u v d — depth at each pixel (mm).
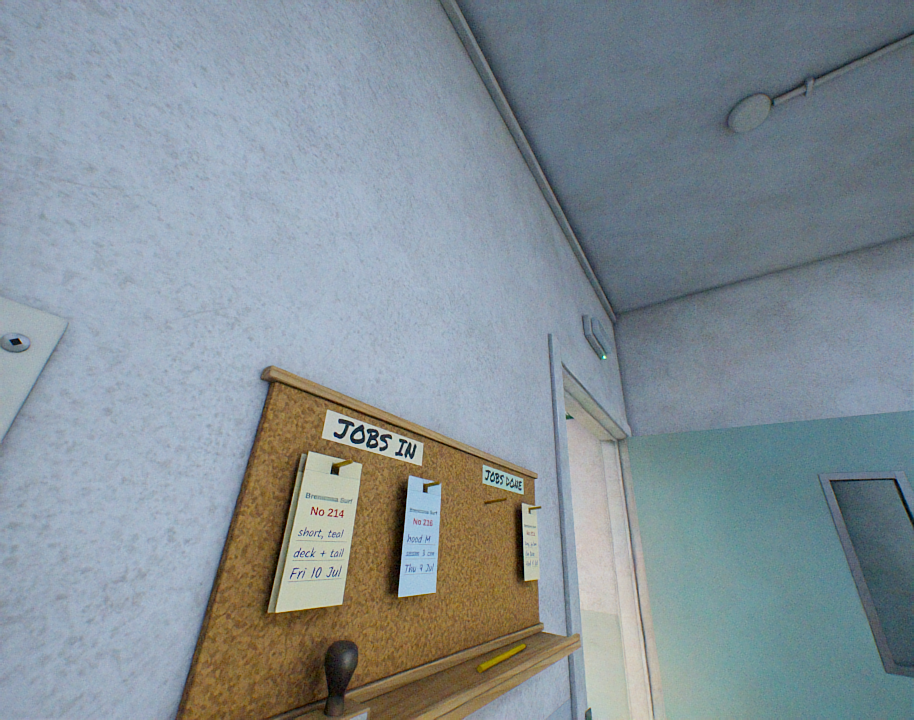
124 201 278
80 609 219
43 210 240
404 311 536
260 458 312
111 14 297
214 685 254
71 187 254
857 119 1137
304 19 486
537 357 971
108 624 227
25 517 208
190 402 288
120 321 262
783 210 1456
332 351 413
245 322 337
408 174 622
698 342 1864
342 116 510
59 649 209
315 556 314
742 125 1142
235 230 347
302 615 314
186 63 340
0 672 191
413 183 629
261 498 306
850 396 1459
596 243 1681
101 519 234
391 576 403
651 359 1970
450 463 535
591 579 1755
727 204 1448
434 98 768
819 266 1679
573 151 1293
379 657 369
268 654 286
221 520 289
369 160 540
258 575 292
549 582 758
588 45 1015
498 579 579
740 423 1638
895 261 1528
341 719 277
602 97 1131
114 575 233
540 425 891
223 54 374
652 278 1874
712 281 1865
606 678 1583
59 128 255
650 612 1504
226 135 359
